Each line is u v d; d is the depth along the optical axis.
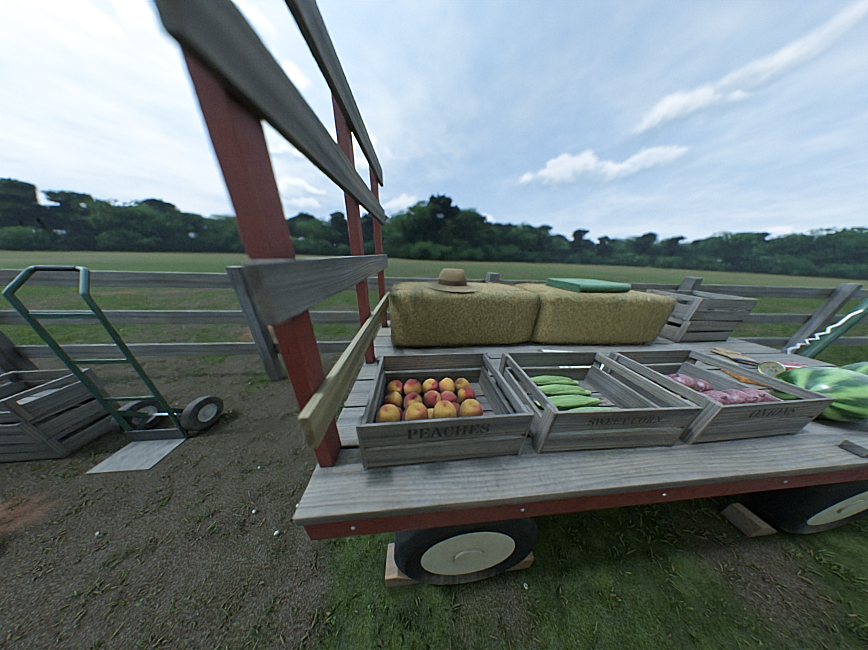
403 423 0.432
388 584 0.765
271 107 0.250
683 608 0.759
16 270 1.453
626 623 0.723
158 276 1.562
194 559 0.833
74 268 0.948
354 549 0.878
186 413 1.307
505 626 0.700
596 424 0.504
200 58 0.174
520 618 0.726
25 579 0.768
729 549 0.921
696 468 0.518
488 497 0.439
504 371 0.769
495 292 1.055
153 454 1.237
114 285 1.558
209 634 0.674
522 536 0.643
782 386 0.642
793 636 0.710
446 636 0.686
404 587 0.783
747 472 0.513
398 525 0.453
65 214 49.341
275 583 0.781
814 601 0.786
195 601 0.735
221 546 0.872
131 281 1.558
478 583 0.799
